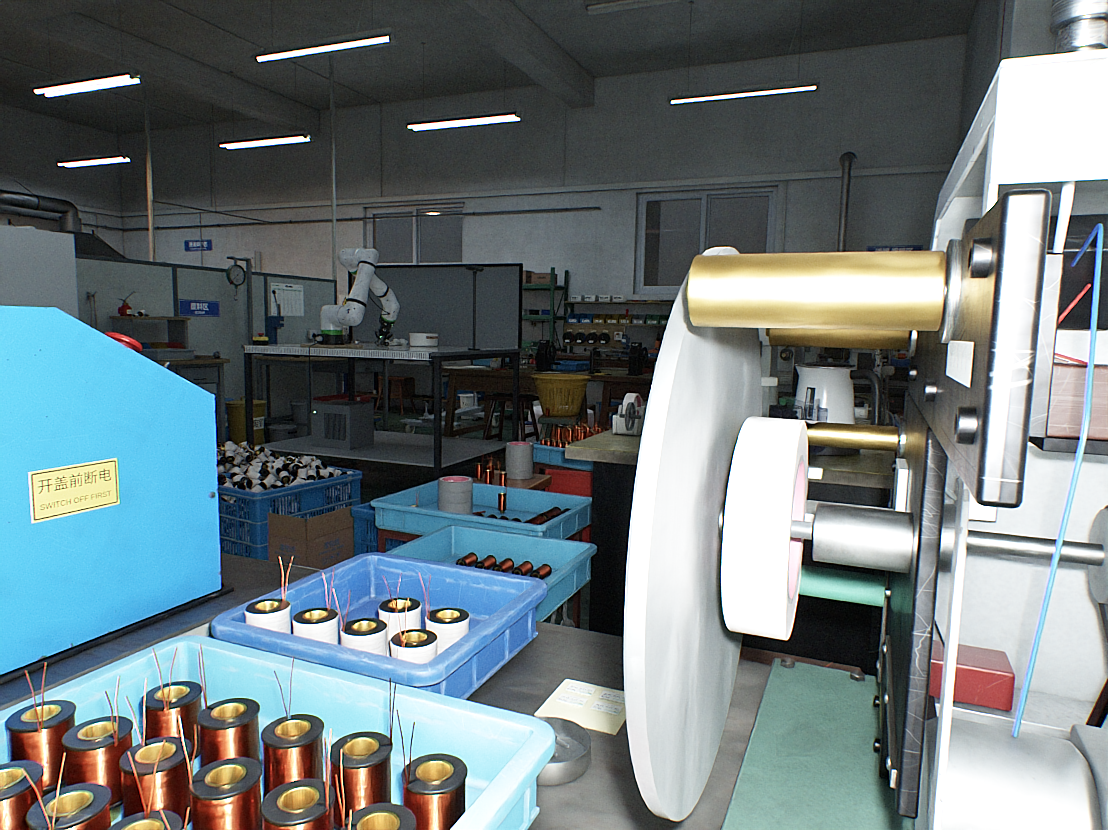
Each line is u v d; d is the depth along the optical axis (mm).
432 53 7494
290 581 983
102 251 10249
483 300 5399
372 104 9264
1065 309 540
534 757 480
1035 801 381
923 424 358
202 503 894
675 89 7797
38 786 436
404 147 9147
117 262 5358
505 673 735
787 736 609
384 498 2151
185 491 870
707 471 377
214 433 903
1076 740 423
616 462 1797
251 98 8552
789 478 360
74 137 10447
